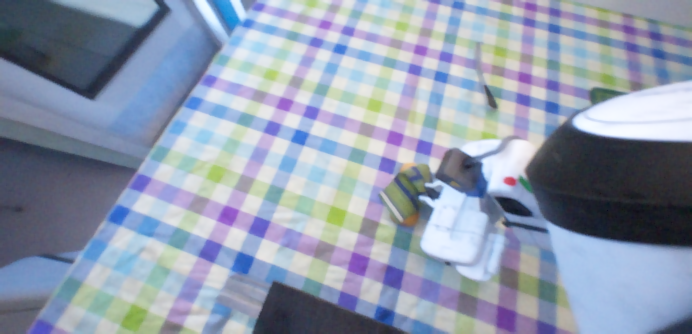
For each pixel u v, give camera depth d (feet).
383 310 1.158
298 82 1.637
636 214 0.230
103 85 3.433
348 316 1.019
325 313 1.022
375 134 1.502
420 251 1.257
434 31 1.827
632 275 0.263
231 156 1.434
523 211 0.593
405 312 1.156
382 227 1.298
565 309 1.171
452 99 1.605
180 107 4.851
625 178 0.236
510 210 0.623
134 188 1.356
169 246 1.248
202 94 1.590
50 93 2.926
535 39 1.813
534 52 1.766
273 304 1.031
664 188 0.211
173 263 1.219
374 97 1.602
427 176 1.195
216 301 1.049
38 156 4.438
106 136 3.263
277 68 1.678
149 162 1.413
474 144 1.027
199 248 1.247
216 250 1.244
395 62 1.712
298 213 1.319
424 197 1.109
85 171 4.347
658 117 0.240
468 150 1.042
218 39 5.105
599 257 0.291
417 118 1.548
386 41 1.783
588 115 0.316
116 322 1.125
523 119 1.557
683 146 0.209
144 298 1.162
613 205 0.244
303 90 1.614
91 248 1.239
